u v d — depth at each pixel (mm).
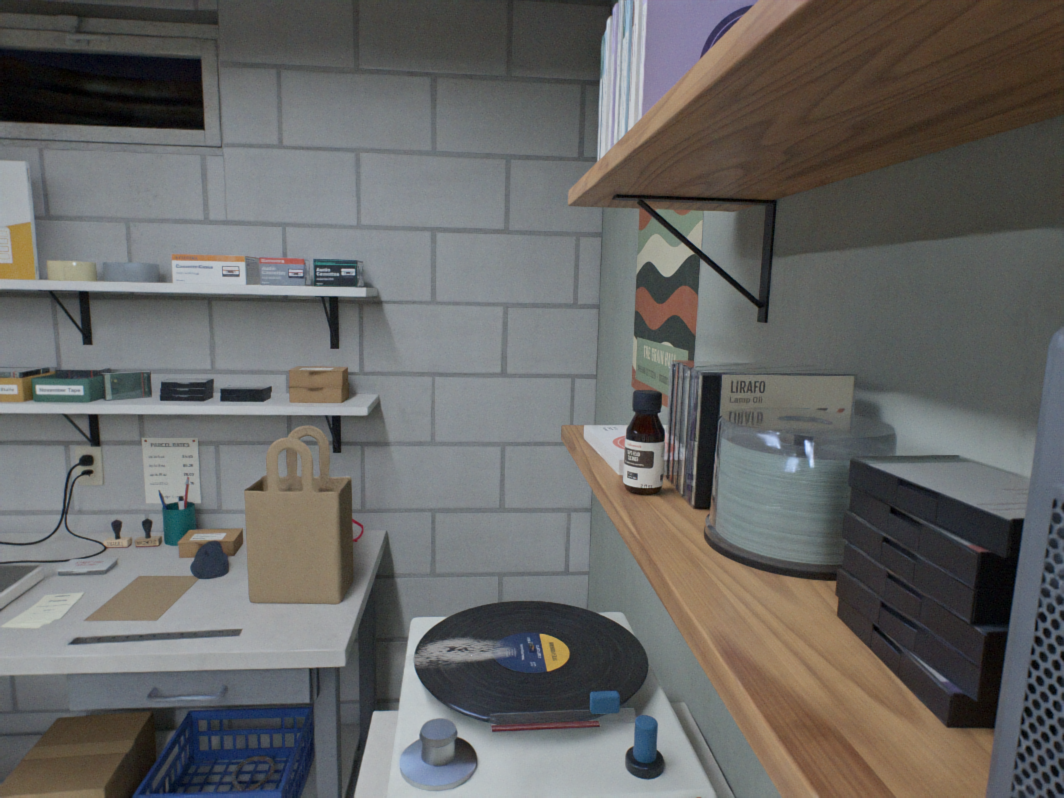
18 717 2024
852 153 562
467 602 2089
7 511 1929
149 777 1618
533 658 877
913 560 341
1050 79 365
